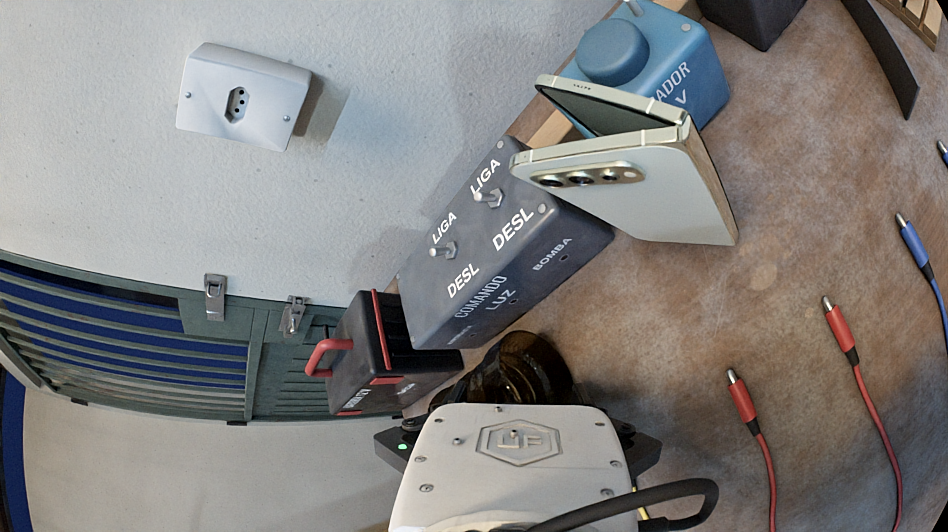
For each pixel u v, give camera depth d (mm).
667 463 174
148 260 333
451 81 311
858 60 71
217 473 877
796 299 129
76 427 507
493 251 229
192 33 171
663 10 138
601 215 175
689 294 190
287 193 355
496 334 325
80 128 156
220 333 531
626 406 212
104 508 410
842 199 104
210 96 198
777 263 142
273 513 913
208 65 177
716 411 158
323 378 904
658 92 152
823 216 116
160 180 262
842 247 104
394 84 295
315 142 317
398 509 93
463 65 299
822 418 96
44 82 85
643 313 216
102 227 254
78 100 135
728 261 170
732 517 121
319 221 407
